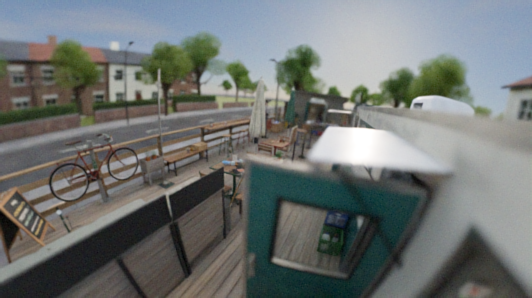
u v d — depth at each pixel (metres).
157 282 1.273
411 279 0.532
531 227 0.151
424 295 0.405
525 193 0.182
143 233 1.128
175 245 1.478
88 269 0.685
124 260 0.959
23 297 0.316
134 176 3.362
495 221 0.248
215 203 2.053
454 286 0.421
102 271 0.772
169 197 1.353
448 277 0.354
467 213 0.362
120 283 0.905
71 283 0.564
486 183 0.310
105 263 0.807
